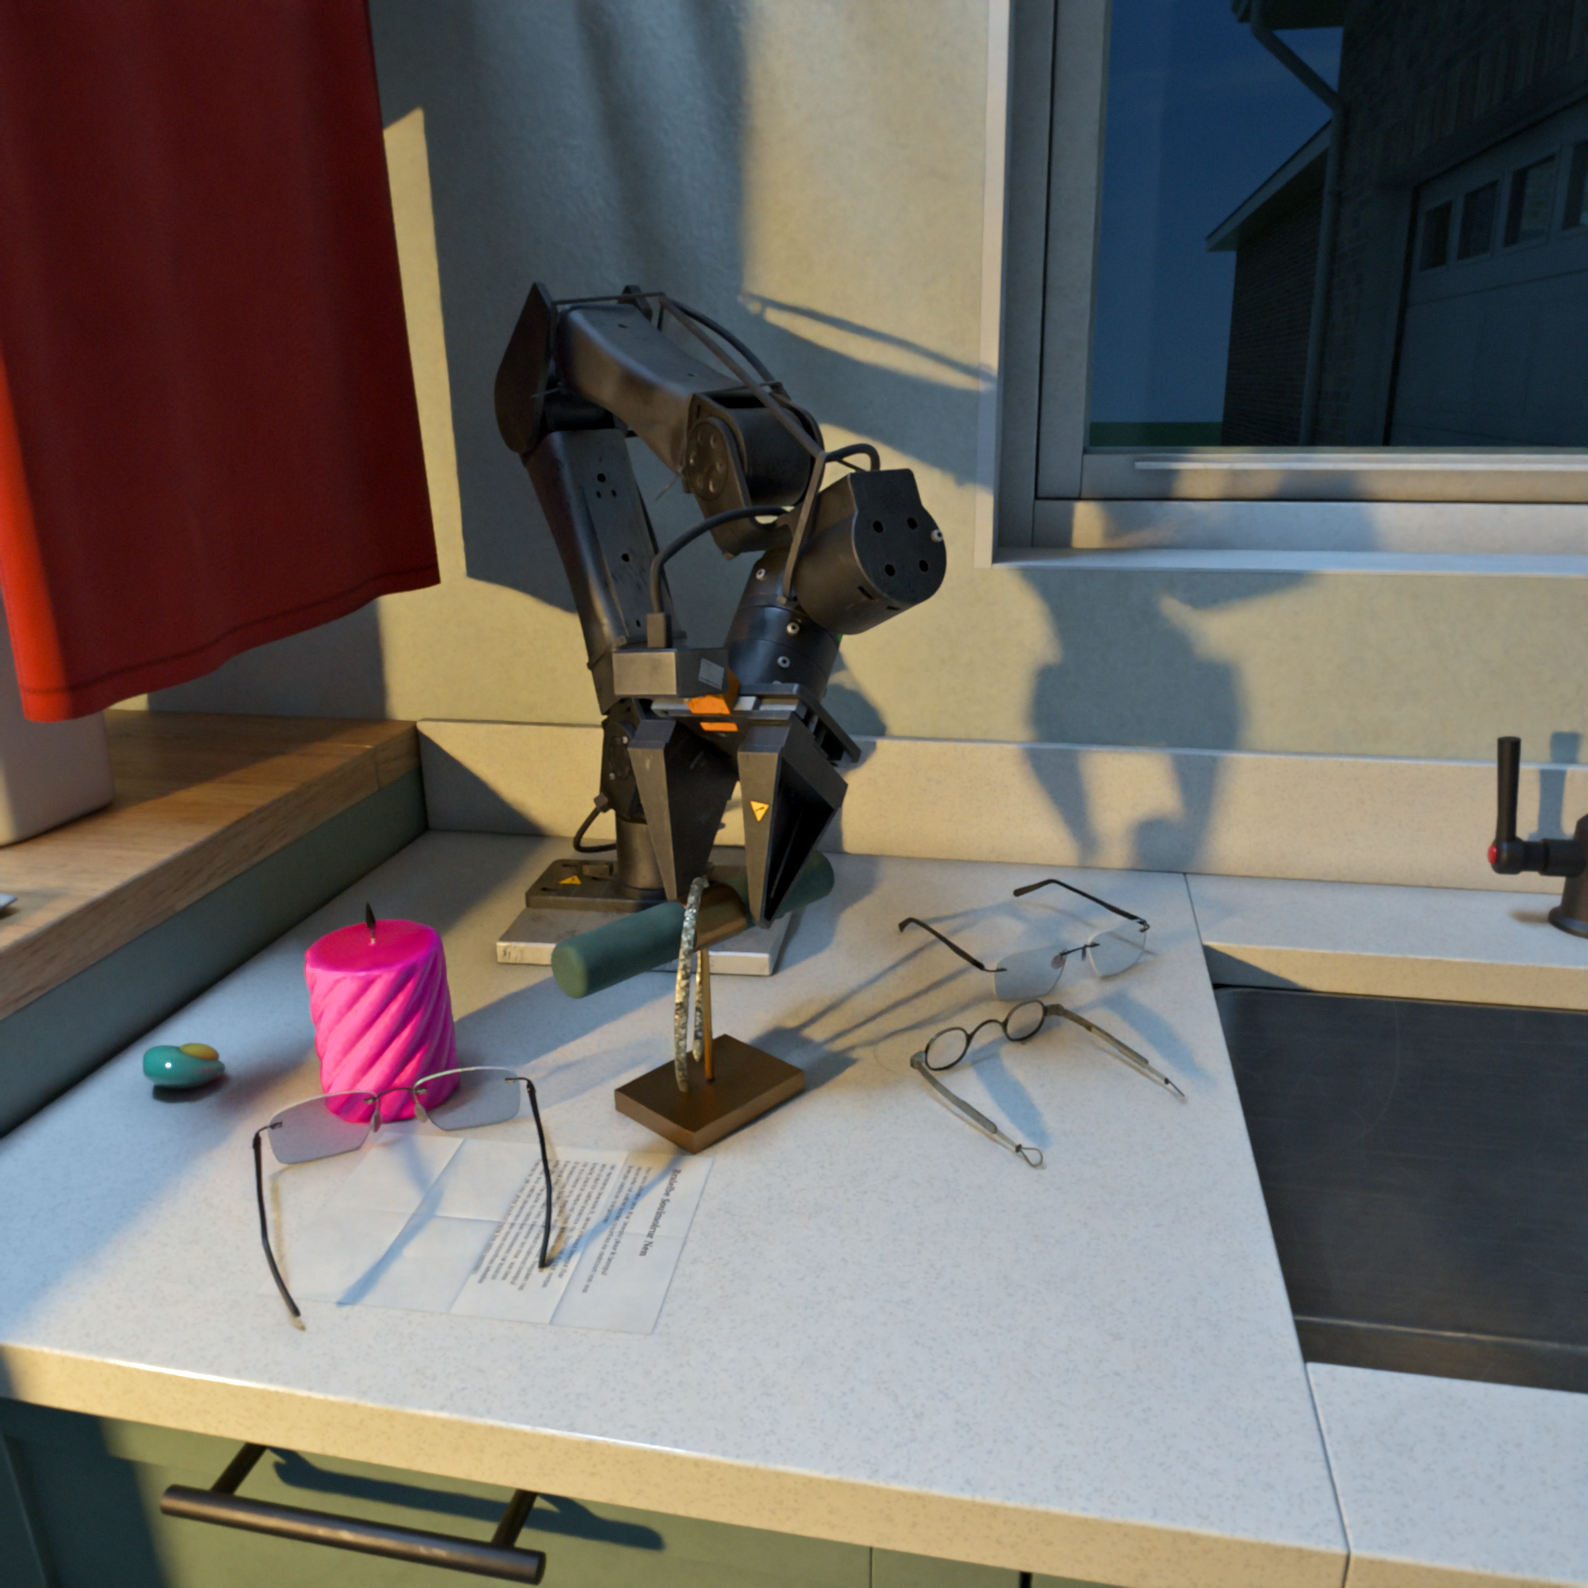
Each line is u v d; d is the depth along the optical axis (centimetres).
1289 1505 43.3
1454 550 98.8
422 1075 67.3
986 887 96.9
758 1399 48.3
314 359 78.2
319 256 79.4
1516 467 95.6
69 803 84.3
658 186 92.1
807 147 89.3
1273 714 95.3
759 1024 76.8
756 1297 53.8
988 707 99.5
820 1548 50.8
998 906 93.4
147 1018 77.3
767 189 90.7
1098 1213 58.9
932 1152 63.8
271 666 111.2
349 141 81.7
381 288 85.5
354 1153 64.3
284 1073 72.0
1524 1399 47.5
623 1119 67.1
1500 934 87.3
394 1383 49.3
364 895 97.2
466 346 98.7
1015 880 98.2
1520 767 91.4
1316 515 100.0
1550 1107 85.2
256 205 71.3
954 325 91.1
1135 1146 64.0
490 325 97.8
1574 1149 85.7
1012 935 88.5
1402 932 87.9
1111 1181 61.2
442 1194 60.9
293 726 108.4
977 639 98.0
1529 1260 88.6
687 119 90.2
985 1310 52.8
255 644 74.8
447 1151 64.4
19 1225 58.9
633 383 75.7
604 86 90.6
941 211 88.9
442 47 92.0
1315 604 92.2
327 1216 59.4
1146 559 97.2
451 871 101.7
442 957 67.8
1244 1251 56.1
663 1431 46.9
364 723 109.0
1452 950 85.0
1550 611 89.1
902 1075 70.9
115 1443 57.5
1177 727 97.0
